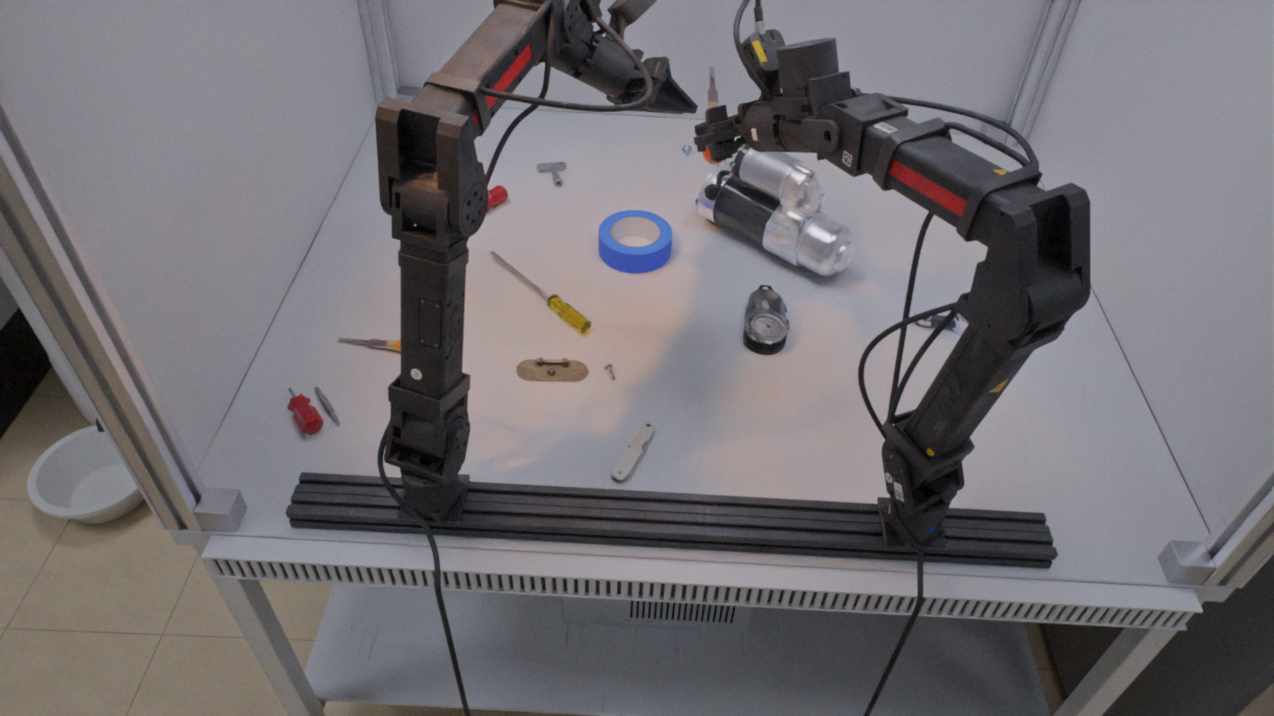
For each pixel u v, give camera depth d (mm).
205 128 1077
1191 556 1032
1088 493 1136
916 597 1027
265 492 1084
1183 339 1178
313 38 1389
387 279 1374
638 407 1208
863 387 959
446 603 1569
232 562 1029
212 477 1097
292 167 1337
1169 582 1046
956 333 1341
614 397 1219
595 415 1195
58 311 806
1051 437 1201
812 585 1028
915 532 1012
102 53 873
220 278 1135
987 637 1567
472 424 1174
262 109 1227
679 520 1044
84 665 1698
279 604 1805
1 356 2059
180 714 1640
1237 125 1092
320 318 1306
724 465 1144
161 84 978
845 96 935
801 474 1138
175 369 1039
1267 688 1174
